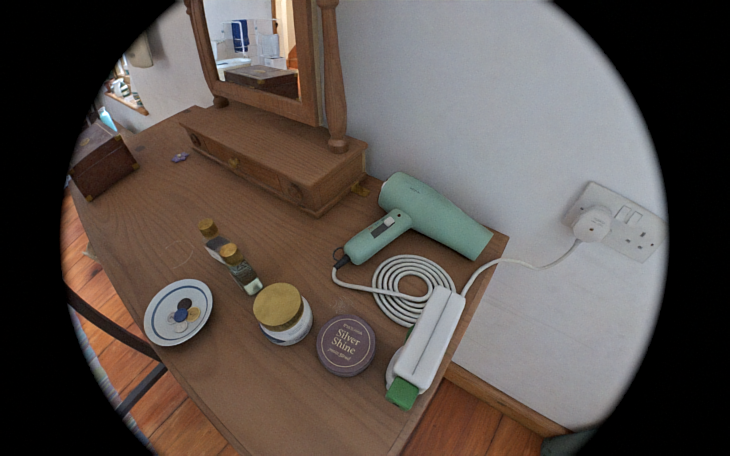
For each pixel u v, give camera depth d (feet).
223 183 1.831
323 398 0.979
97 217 1.637
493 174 1.402
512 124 1.176
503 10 0.891
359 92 1.568
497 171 1.376
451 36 1.078
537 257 1.560
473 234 1.279
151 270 1.354
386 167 1.842
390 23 1.188
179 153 2.120
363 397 0.981
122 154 1.833
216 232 1.212
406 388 0.482
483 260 1.391
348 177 1.681
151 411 3.234
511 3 0.855
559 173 1.180
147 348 2.711
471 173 1.480
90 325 4.004
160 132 2.401
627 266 1.215
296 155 1.548
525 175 1.294
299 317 1.038
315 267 1.369
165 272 1.347
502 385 2.922
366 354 1.007
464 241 1.294
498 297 2.009
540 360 2.185
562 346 1.902
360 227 1.549
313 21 1.104
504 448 3.018
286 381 1.017
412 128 1.520
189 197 1.742
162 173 1.939
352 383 1.015
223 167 1.959
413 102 1.408
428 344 0.531
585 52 0.808
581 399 2.163
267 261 1.395
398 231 1.372
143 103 4.217
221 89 1.783
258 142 1.655
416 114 1.445
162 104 3.652
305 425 0.916
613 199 1.059
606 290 1.382
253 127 1.791
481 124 1.267
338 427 0.913
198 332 1.140
